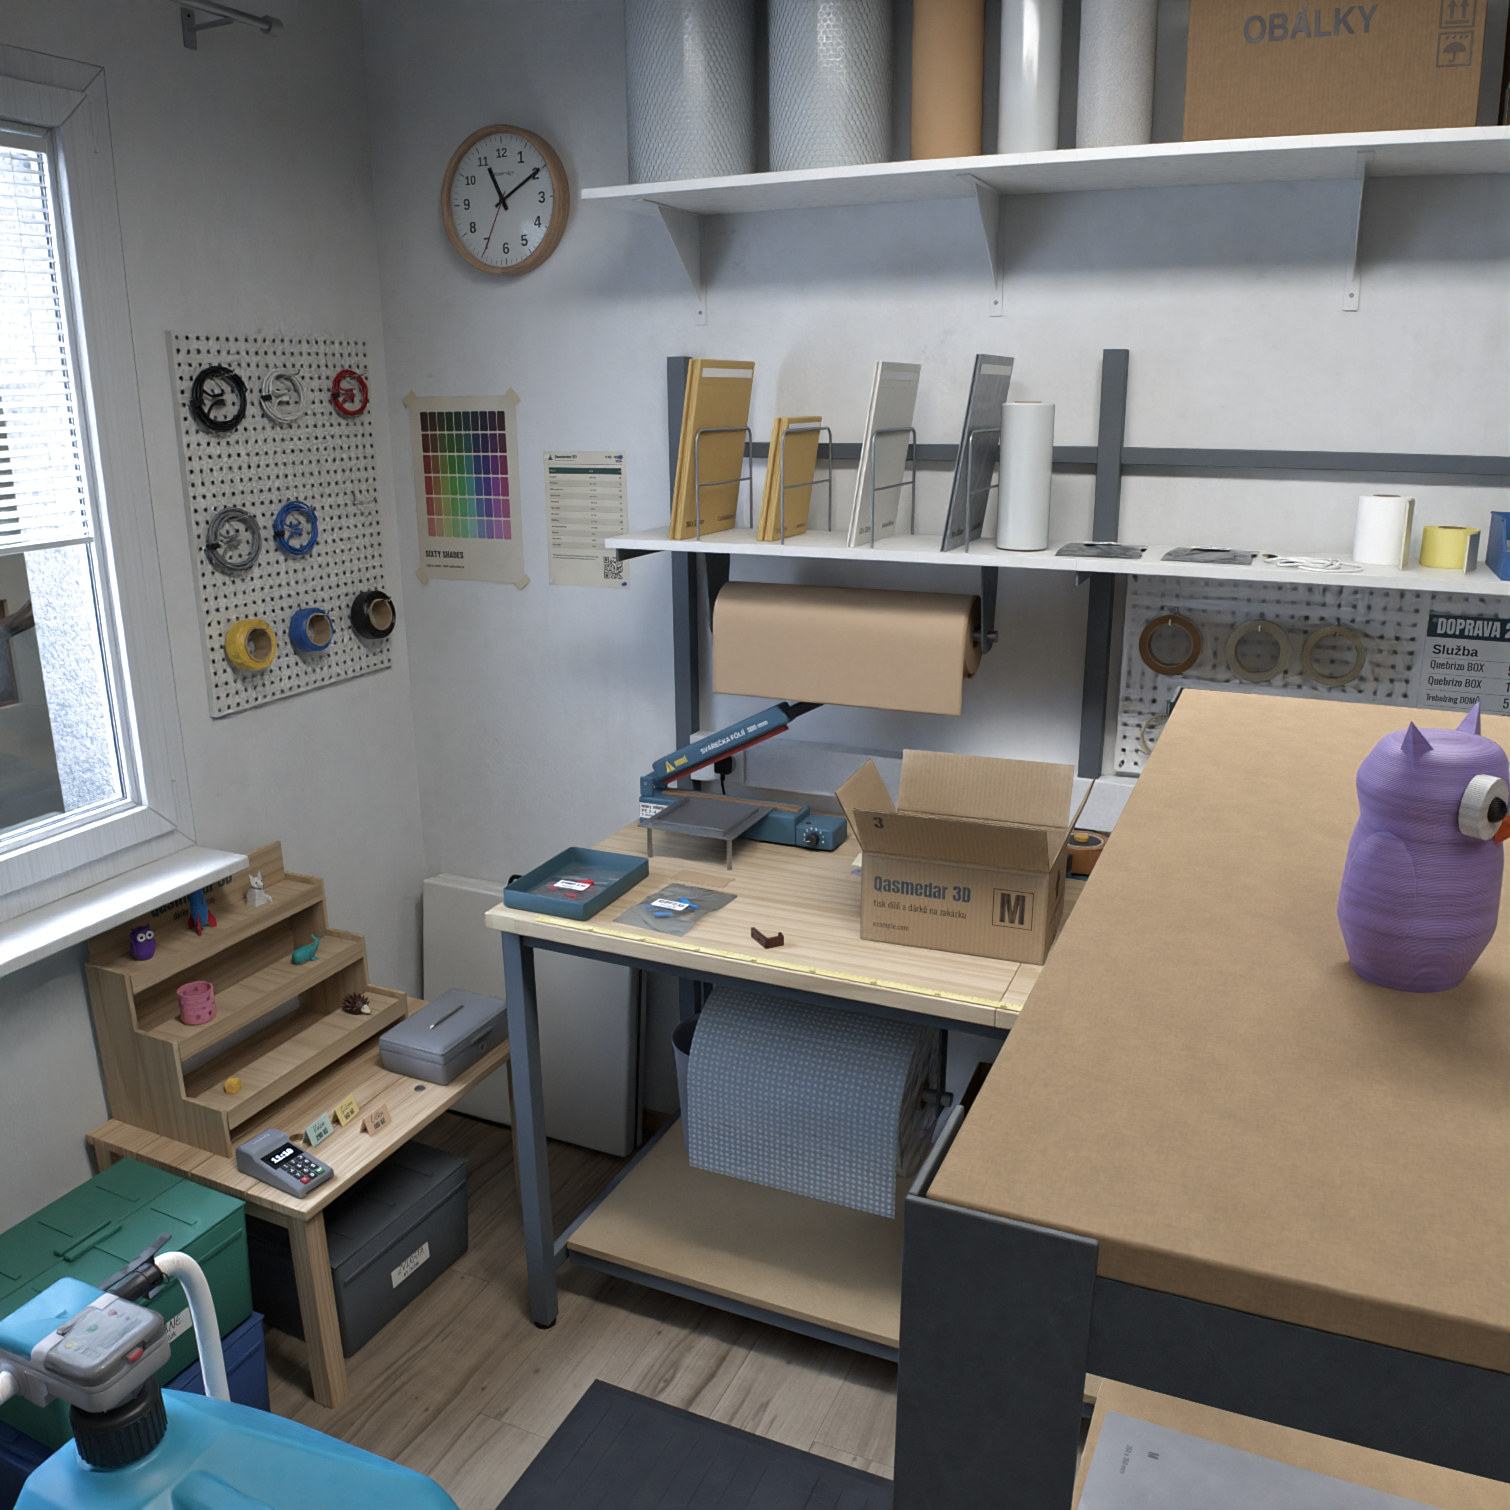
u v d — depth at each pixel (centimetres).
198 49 228.4
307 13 251.5
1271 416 213.3
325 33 256.7
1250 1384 20.9
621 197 222.0
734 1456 212.0
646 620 275.0
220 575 247.3
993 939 196.5
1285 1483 57.8
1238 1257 20.7
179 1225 201.4
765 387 249.9
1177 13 202.8
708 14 210.3
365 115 270.6
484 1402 224.6
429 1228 251.8
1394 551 196.1
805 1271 235.8
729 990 230.2
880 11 203.9
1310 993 30.0
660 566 270.2
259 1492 132.1
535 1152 231.3
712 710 274.0
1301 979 30.7
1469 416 200.7
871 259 234.7
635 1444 214.6
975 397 205.3
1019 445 208.6
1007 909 194.3
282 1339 239.7
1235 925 33.9
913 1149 219.6
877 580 250.7
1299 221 203.6
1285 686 223.7
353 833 294.2
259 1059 241.8
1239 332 211.9
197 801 250.2
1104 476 223.5
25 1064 219.4
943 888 197.3
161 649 238.0
